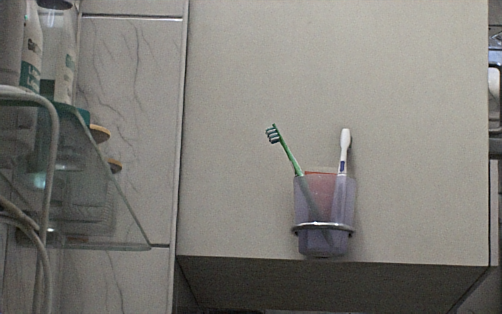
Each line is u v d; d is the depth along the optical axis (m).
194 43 1.785
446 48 1.774
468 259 1.706
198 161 1.746
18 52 1.038
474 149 1.740
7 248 1.381
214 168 1.743
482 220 1.717
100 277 1.692
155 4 1.778
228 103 1.763
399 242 1.713
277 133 1.689
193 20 1.793
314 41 1.781
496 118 2.582
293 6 1.794
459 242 1.711
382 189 1.730
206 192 1.735
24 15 1.051
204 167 1.743
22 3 1.048
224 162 1.744
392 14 1.787
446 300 2.012
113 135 1.736
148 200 1.714
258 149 1.747
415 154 1.740
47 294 0.885
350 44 1.779
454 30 1.780
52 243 1.417
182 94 1.746
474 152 1.739
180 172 1.743
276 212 1.727
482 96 1.757
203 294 2.055
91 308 1.683
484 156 1.737
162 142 1.732
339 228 1.622
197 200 1.733
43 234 0.929
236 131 1.754
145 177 1.722
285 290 1.979
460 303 2.043
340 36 1.782
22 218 0.893
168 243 1.700
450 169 1.734
